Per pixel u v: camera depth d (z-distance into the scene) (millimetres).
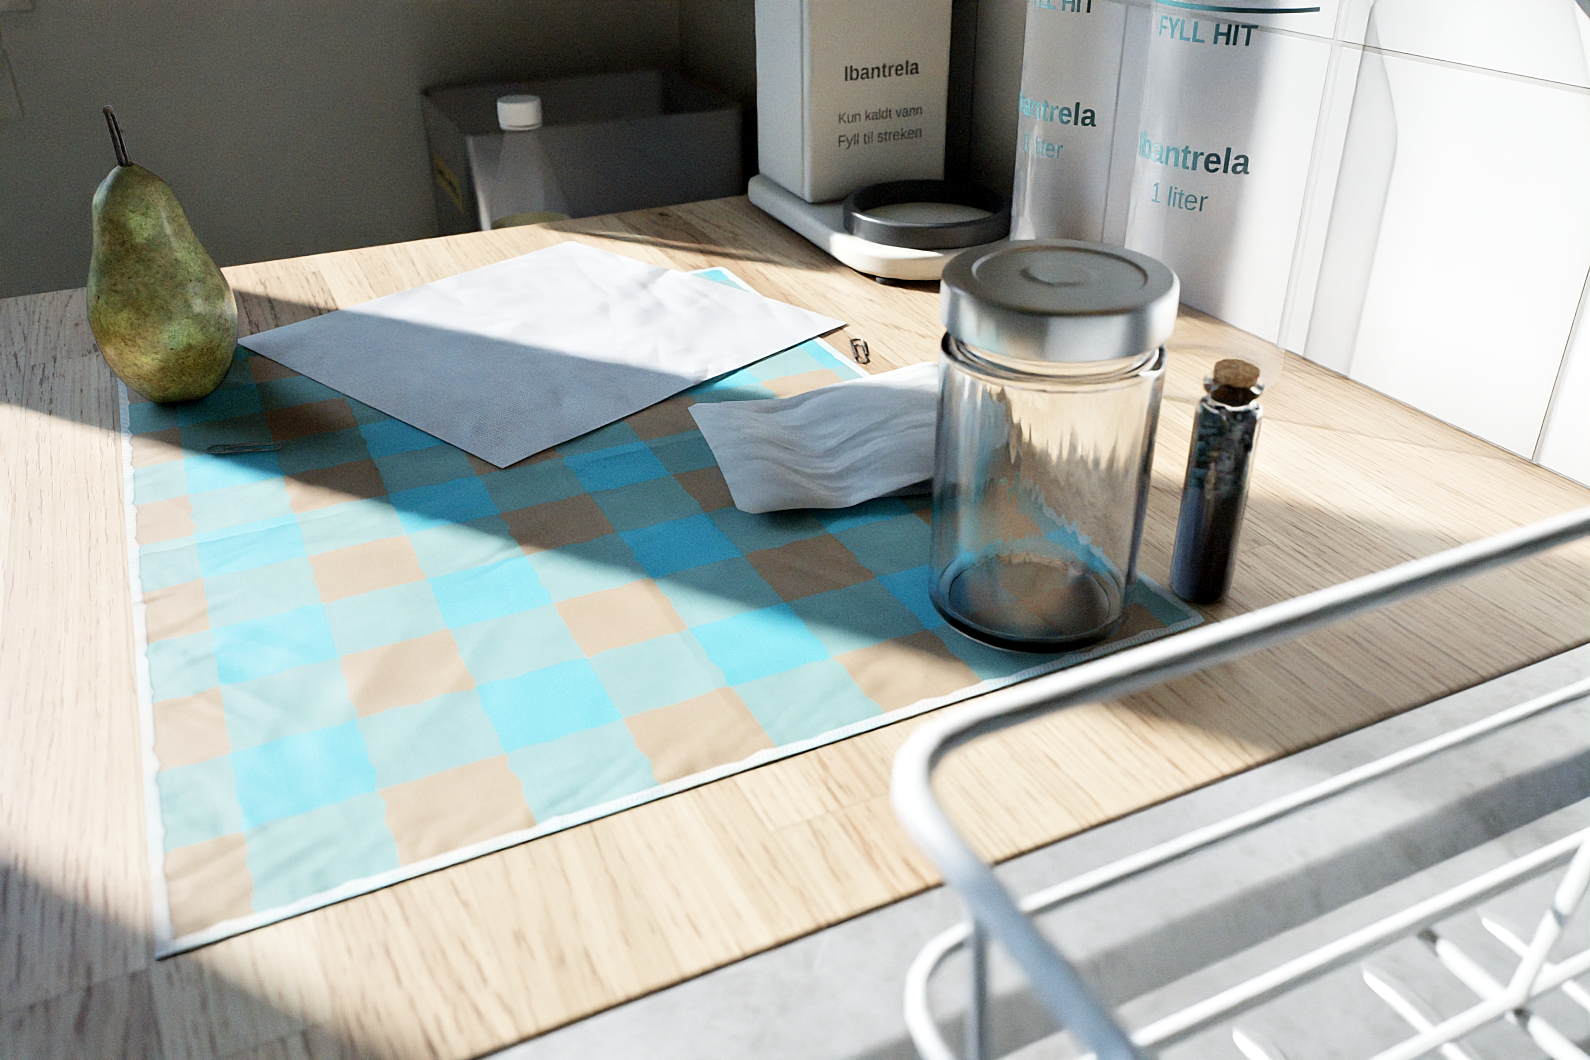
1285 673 429
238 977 324
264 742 403
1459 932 341
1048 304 381
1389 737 399
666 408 616
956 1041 308
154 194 582
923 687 423
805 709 414
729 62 1250
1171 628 451
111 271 583
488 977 323
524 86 1271
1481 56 537
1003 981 320
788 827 368
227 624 460
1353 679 425
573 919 339
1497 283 553
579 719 411
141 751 401
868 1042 305
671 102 1325
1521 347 550
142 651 446
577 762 392
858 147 838
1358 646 442
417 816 373
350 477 558
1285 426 593
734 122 1157
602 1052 303
